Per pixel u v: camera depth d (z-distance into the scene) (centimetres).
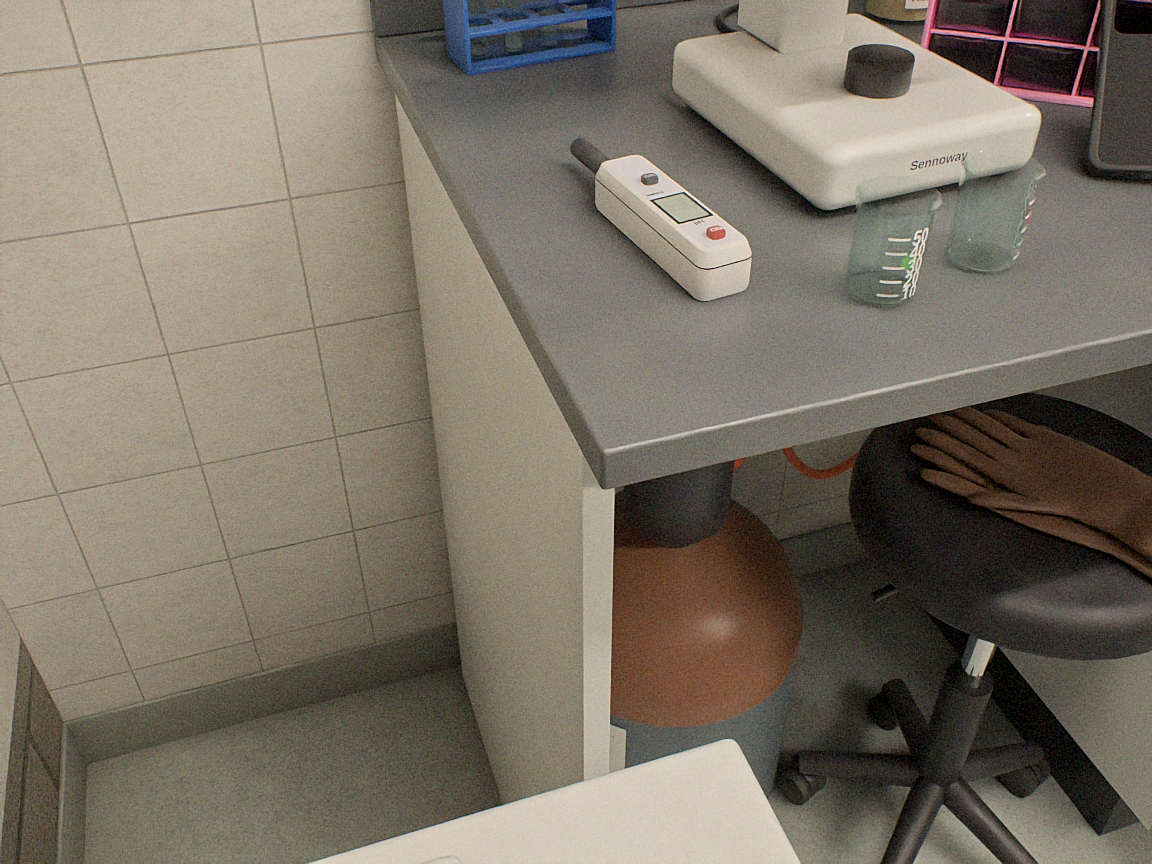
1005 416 104.0
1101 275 62.7
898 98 70.9
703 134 78.8
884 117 68.5
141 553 124.0
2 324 102.4
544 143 77.8
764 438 53.7
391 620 143.9
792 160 68.7
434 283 99.2
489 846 40.6
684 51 79.3
